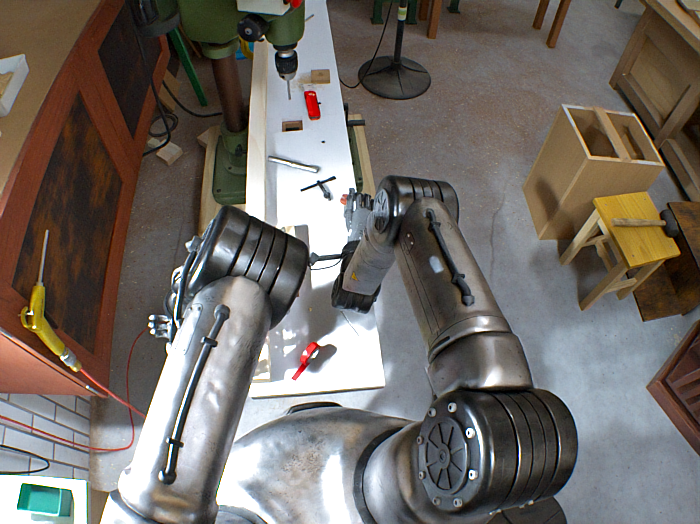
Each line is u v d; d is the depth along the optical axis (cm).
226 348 34.5
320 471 48.4
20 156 64.7
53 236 76.6
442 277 44.7
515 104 237.7
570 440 33.4
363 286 76.2
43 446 111.9
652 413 151.5
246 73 244.9
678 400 145.3
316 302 99.7
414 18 273.5
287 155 121.1
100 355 92.1
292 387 90.2
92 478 135.6
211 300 35.6
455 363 38.6
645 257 138.9
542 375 160.9
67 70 78.3
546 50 271.9
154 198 198.4
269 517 44.5
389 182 55.8
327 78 136.0
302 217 110.9
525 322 171.9
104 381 92.1
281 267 38.6
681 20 180.1
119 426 147.0
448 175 208.1
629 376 159.8
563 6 243.2
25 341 62.8
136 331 166.1
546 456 32.1
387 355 164.6
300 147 122.7
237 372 34.6
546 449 32.3
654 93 225.3
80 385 83.6
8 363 69.9
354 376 91.7
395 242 55.4
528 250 188.7
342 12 282.6
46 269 73.2
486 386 36.0
